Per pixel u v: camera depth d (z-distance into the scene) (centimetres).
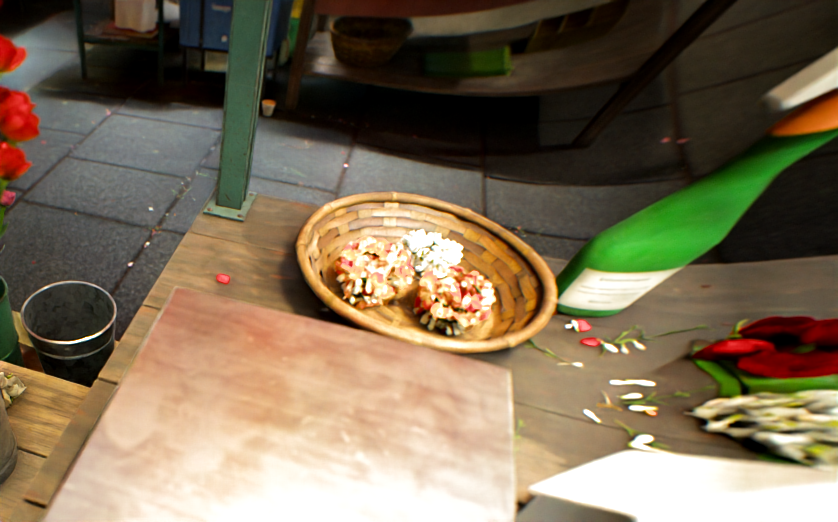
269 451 36.1
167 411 38.4
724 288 65.2
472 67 250.7
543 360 58.7
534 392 55.6
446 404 38.6
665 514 31.9
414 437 36.8
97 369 92.8
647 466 37.2
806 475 34.4
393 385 39.8
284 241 73.2
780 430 50.4
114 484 34.6
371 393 39.3
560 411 54.0
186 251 71.8
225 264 69.9
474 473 34.9
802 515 33.2
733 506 32.6
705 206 53.8
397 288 61.4
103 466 35.5
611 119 233.6
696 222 54.7
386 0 226.1
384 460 35.6
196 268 69.4
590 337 60.9
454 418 37.8
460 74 248.3
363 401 38.8
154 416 38.1
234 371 40.8
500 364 58.3
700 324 61.5
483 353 59.3
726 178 53.0
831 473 34.5
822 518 33.4
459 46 273.0
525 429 52.5
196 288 66.9
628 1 255.2
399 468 35.2
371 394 39.2
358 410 38.3
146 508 33.4
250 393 39.4
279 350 42.2
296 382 40.1
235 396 39.2
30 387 85.6
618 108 231.3
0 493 73.2
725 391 55.1
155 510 33.4
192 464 35.5
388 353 41.9
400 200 69.9
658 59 223.0
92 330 101.5
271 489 34.3
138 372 40.9
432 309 57.4
